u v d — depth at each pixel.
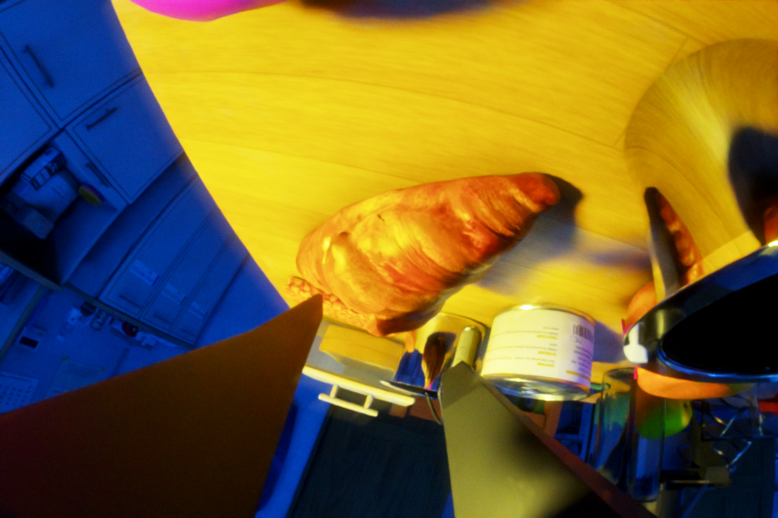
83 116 0.585
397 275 0.110
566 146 0.090
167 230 1.087
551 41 0.062
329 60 0.084
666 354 0.056
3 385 0.648
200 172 0.162
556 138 0.089
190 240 1.247
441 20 0.066
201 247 1.340
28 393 0.765
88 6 0.420
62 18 0.377
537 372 0.163
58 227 0.787
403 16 0.067
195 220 1.241
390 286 0.113
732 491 0.869
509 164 0.104
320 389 1.438
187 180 1.129
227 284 1.653
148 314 1.083
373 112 0.100
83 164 0.649
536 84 0.075
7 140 0.397
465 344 0.231
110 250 0.908
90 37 0.481
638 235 0.112
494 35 0.066
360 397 1.450
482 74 0.077
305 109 0.105
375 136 0.110
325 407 1.391
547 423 0.646
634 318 0.130
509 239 0.099
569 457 0.059
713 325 0.064
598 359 0.259
